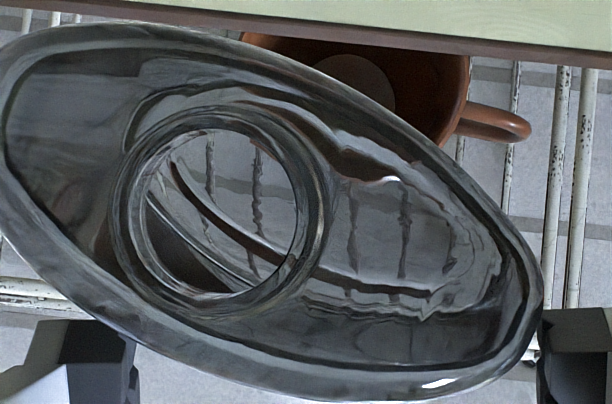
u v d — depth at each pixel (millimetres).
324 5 121
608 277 694
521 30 122
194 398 685
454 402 686
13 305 667
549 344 252
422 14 120
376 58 669
